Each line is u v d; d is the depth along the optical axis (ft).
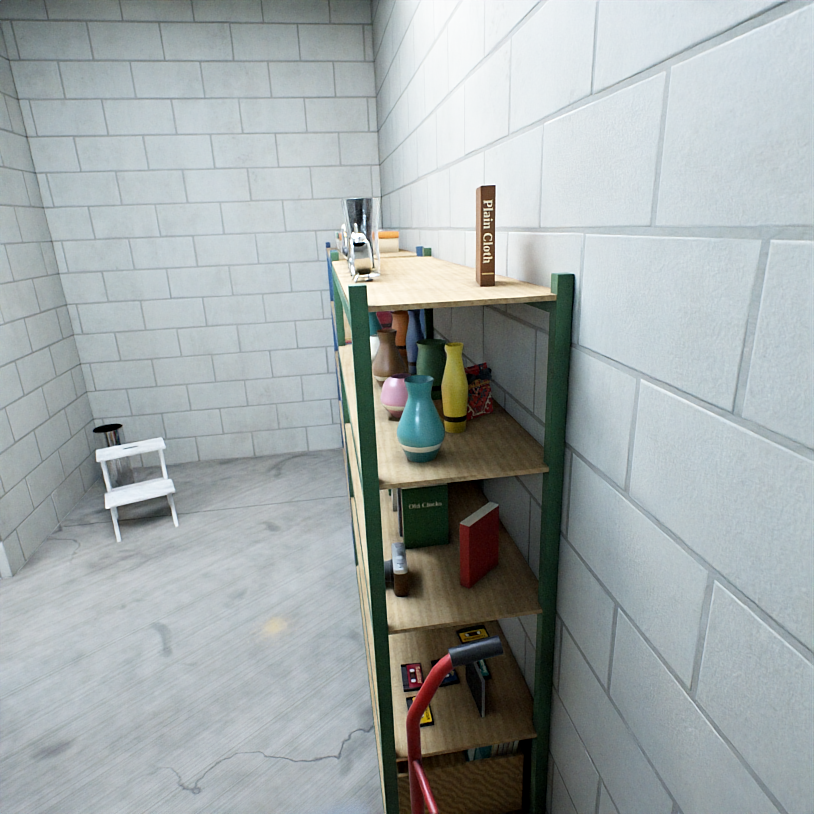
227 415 14.834
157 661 8.128
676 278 2.588
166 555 10.784
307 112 12.935
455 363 4.570
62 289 13.244
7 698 7.587
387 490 6.480
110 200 12.844
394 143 10.848
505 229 4.893
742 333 2.209
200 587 9.773
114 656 8.259
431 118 7.431
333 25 12.487
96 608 9.336
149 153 12.682
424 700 3.069
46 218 12.754
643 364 2.917
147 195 12.936
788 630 2.107
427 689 3.058
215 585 9.811
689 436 2.589
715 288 2.338
